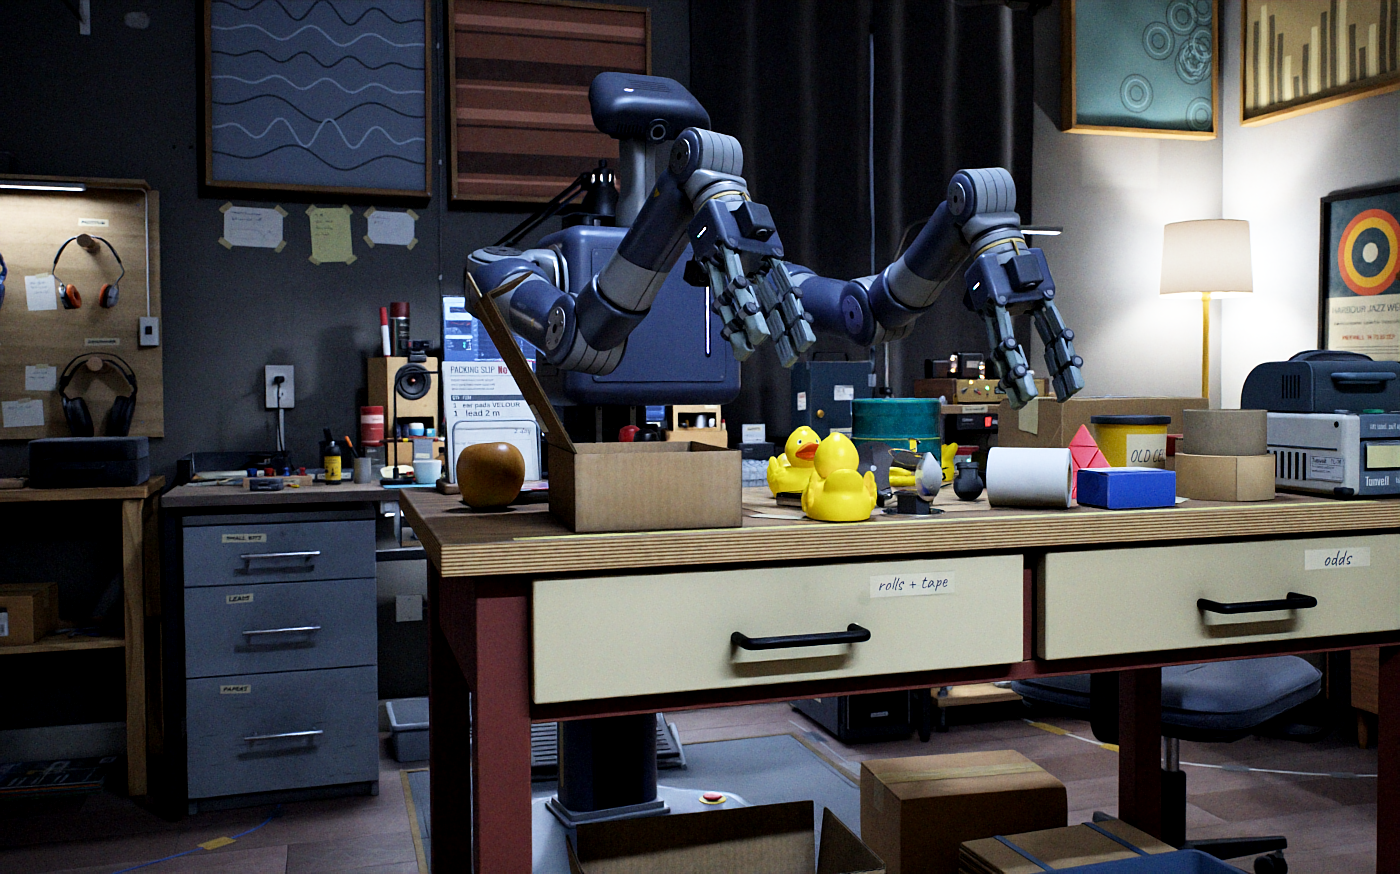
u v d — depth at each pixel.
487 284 1.795
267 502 2.912
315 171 3.485
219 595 2.930
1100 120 4.281
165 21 3.407
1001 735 3.569
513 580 1.076
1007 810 1.937
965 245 1.564
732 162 1.407
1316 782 3.142
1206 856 1.707
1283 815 2.906
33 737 3.347
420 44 3.563
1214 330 4.527
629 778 2.148
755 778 3.193
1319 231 4.060
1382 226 3.834
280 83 3.443
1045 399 1.718
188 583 2.908
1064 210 4.314
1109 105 4.288
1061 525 1.212
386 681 3.644
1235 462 1.358
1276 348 4.278
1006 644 1.211
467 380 1.540
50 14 3.319
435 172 3.644
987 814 1.930
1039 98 4.270
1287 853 2.674
